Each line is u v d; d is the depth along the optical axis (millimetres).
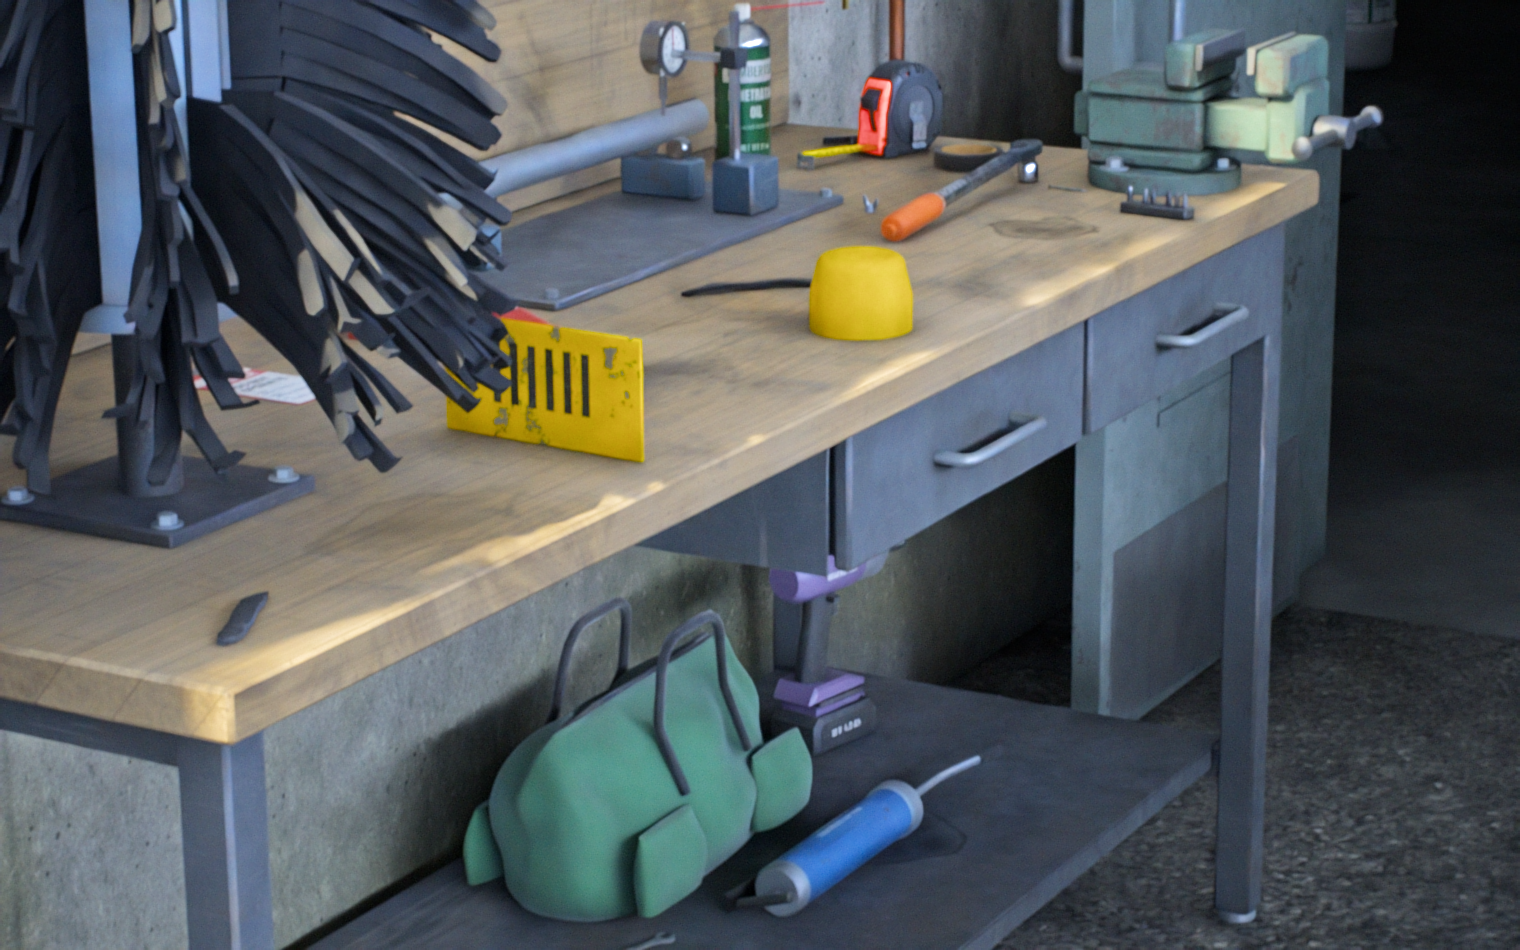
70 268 2515
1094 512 4611
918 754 4093
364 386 2488
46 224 2429
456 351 2566
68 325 2512
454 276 2549
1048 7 4972
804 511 3091
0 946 3230
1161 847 4393
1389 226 8001
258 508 2666
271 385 3041
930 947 3555
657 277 3446
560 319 3277
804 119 4380
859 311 3180
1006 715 4219
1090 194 3826
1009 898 3676
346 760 3683
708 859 3720
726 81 3937
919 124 4044
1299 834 4431
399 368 3101
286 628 2401
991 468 3322
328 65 2638
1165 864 4339
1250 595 4040
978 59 4795
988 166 3783
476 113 2665
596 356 2797
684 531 3160
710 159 4041
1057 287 3389
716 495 2816
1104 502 4601
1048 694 4948
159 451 2416
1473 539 5649
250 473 2733
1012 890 3697
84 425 2923
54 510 2639
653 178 3776
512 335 2840
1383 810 4508
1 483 2755
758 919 3628
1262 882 4281
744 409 2955
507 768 3625
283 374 3078
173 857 3442
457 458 2814
